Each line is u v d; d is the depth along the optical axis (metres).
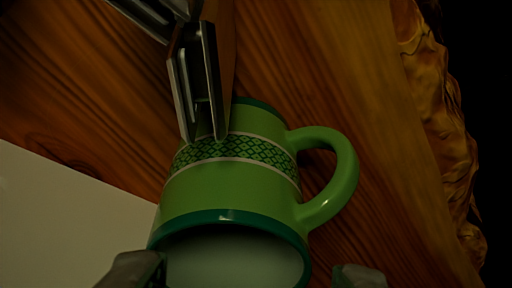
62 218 0.309
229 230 0.297
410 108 0.291
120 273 0.101
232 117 0.266
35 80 0.285
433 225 0.372
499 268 1.745
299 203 0.237
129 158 0.330
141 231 0.340
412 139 0.309
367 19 0.250
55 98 0.295
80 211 0.321
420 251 0.398
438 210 0.359
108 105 0.297
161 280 0.114
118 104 0.296
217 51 0.169
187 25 0.181
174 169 0.250
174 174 0.245
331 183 0.228
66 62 0.275
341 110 0.294
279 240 0.276
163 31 0.164
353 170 0.231
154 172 0.340
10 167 0.311
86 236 0.311
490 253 1.679
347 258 0.409
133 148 0.323
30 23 0.258
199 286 0.264
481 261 0.412
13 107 0.301
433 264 0.411
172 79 0.176
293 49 0.264
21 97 0.295
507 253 1.675
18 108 0.302
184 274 0.262
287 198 0.229
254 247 0.285
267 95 0.287
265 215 0.209
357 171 0.234
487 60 1.121
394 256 0.405
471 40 1.085
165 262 0.117
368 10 0.246
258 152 0.243
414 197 0.349
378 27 0.253
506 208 1.485
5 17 0.256
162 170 0.338
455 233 0.379
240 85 0.283
